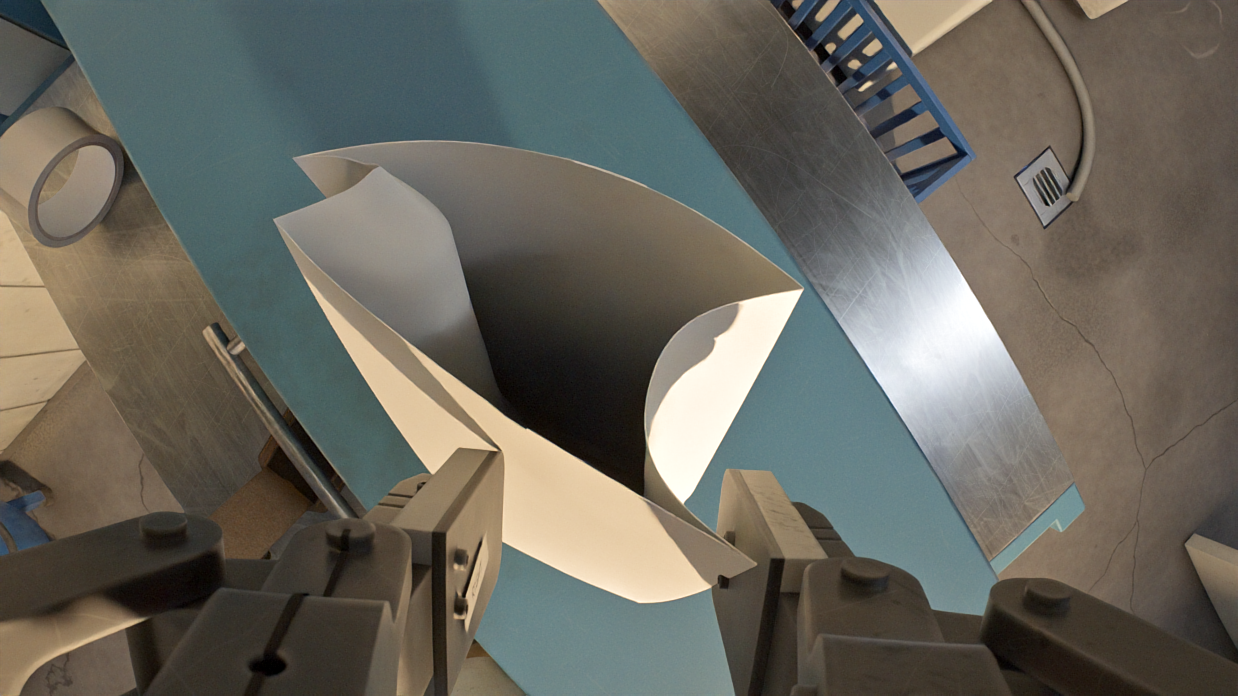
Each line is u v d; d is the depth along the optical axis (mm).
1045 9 1240
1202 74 1265
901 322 502
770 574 71
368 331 97
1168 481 1324
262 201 324
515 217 119
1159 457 1318
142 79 316
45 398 1137
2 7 365
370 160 101
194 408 473
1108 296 1285
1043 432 514
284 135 322
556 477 97
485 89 326
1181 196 1281
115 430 1213
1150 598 1343
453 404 99
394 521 73
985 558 354
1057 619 53
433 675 73
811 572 65
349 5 319
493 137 327
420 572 70
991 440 512
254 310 327
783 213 493
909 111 1020
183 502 477
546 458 90
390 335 89
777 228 493
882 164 494
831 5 1065
